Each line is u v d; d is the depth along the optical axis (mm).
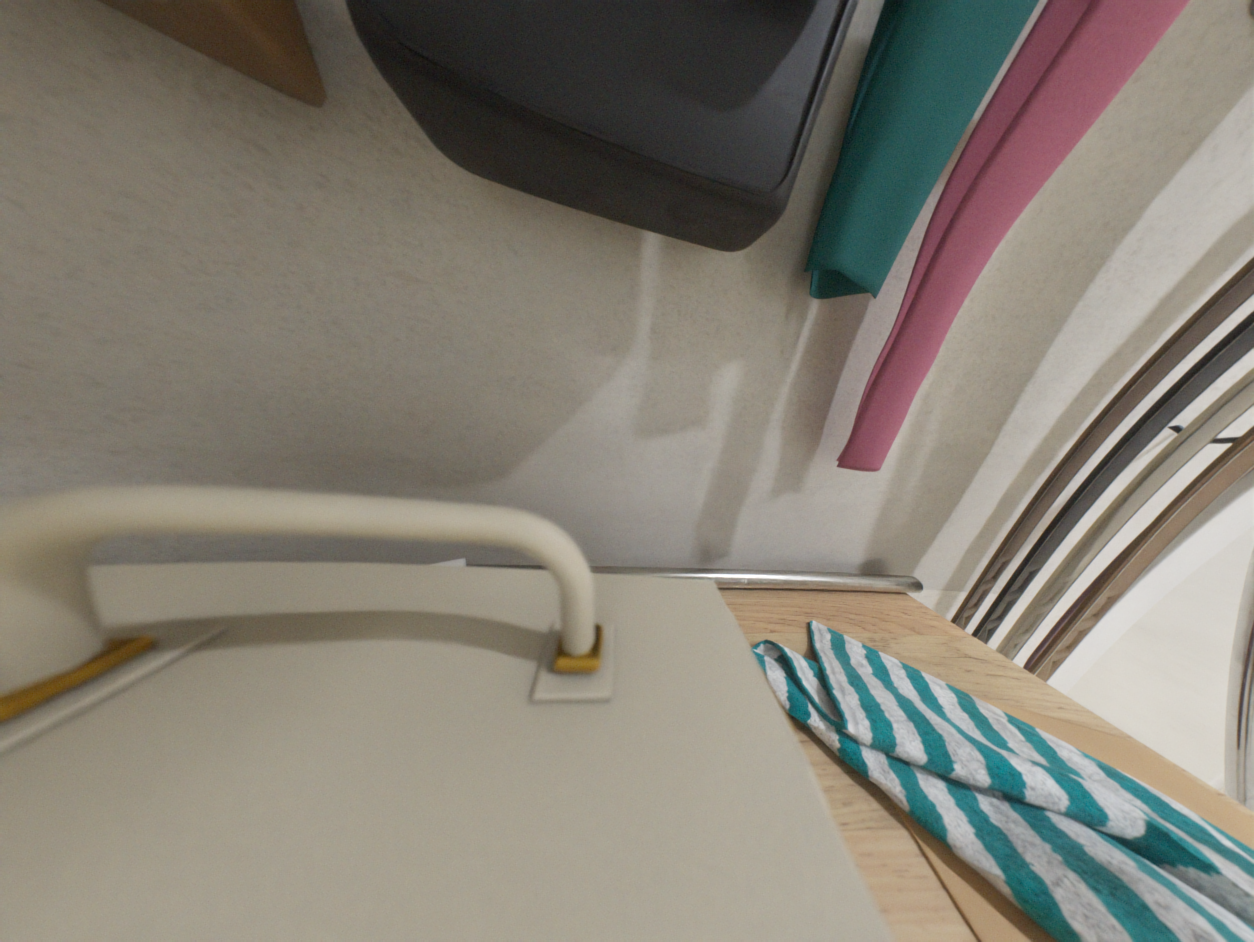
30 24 191
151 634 79
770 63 144
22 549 57
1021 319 335
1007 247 306
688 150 150
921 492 400
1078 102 212
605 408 291
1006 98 238
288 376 243
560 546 66
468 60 131
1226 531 479
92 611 68
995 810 187
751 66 143
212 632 80
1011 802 191
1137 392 335
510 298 247
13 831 55
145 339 228
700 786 60
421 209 222
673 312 272
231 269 221
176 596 91
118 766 60
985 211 224
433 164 216
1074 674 571
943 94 194
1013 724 249
